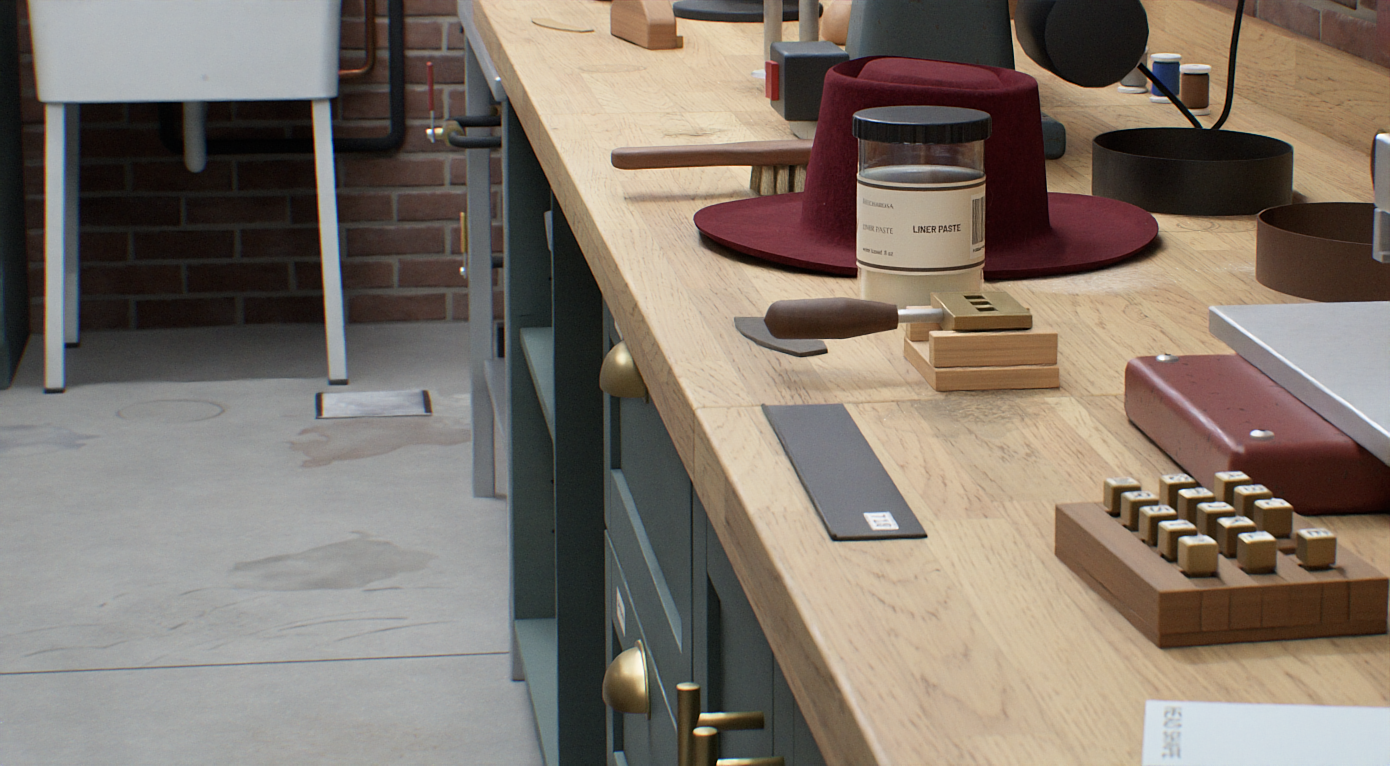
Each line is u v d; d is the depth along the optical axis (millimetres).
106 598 4745
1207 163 2451
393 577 4868
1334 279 2125
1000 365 1873
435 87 6643
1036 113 2309
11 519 5172
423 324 6714
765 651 1712
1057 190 2576
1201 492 1481
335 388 6120
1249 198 2463
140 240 6591
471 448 5342
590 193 2542
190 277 6621
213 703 4274
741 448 1725
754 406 1826
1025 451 1724
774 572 1511
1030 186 2294
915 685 1328
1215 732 1269
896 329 2035
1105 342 2002
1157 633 1382
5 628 4593
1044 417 1802
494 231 6712
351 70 6580
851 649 1376
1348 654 1375
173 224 6597
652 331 2033
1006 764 1234
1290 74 2984
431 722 4206
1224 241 2355
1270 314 1825
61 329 6038
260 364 6321
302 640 4552
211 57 5981
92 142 6541
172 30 5958
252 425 5820
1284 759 1238
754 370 1914
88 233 6571
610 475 2596
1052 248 2296
